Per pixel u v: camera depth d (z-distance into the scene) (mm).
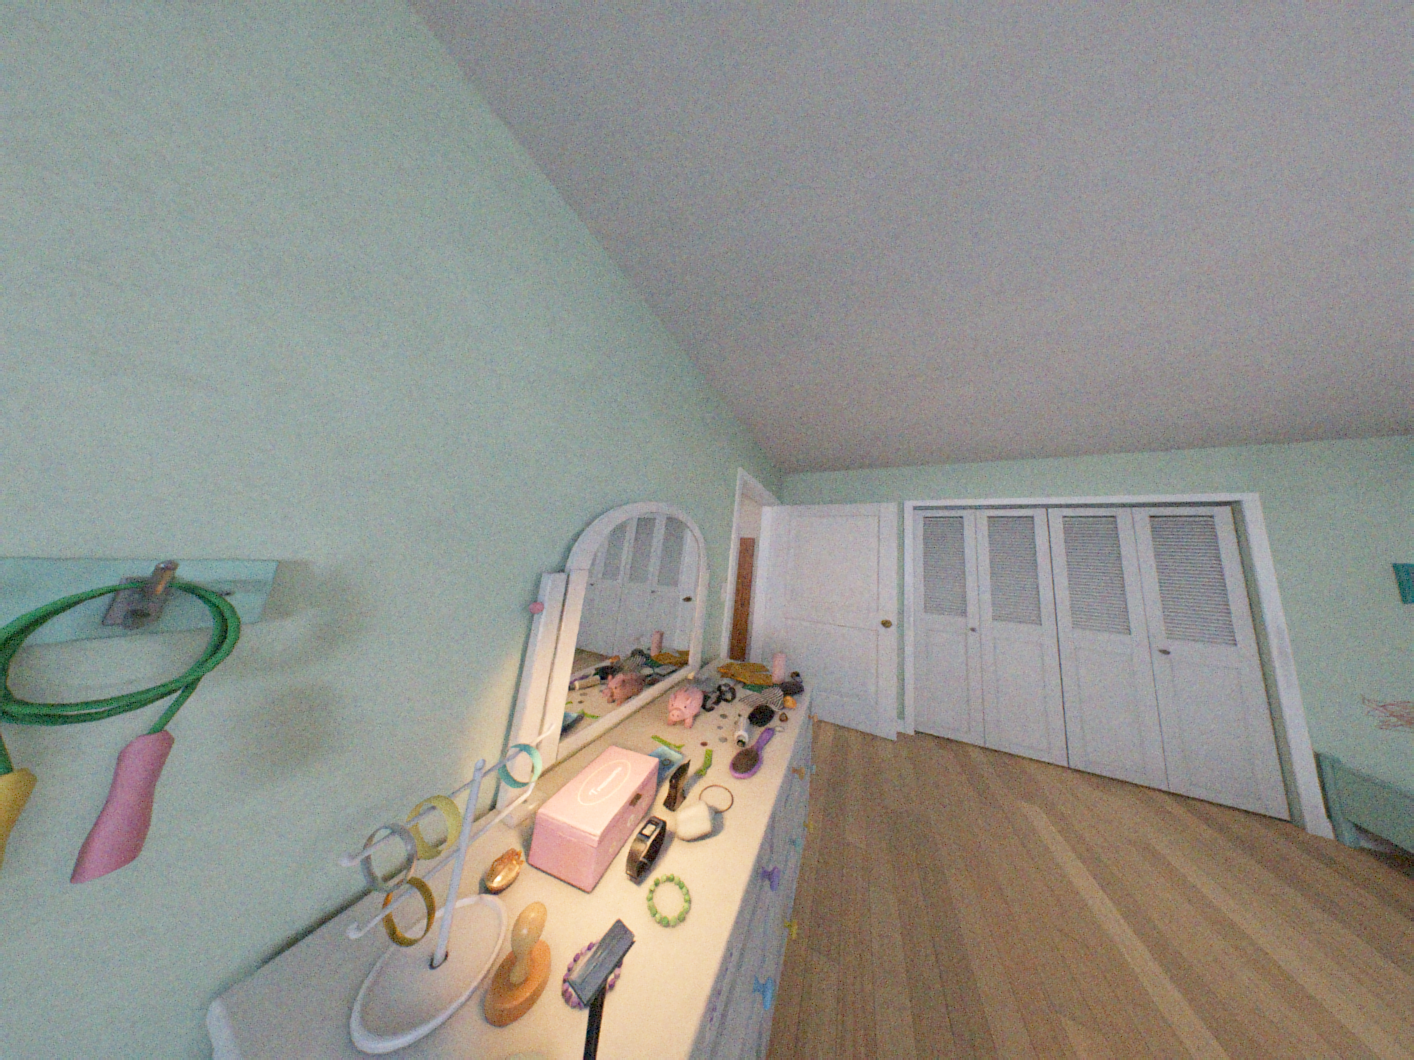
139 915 275
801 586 2232
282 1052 268
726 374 1231
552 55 459
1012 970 801
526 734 546
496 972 318
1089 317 867
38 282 236
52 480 241
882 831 1199
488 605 532
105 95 255
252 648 323
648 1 409
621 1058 275
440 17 431
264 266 324
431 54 445
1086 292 792
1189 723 1520
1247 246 664
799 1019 694
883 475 2283
